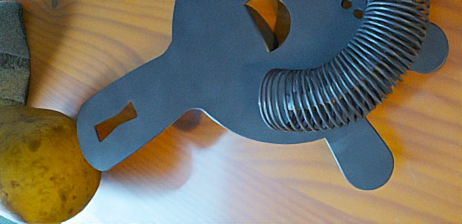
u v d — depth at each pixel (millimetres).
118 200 212
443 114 111
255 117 134
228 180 163
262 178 153
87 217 234
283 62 131
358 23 121
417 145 116
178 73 150
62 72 246
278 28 147
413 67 112
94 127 168
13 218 171
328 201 136
